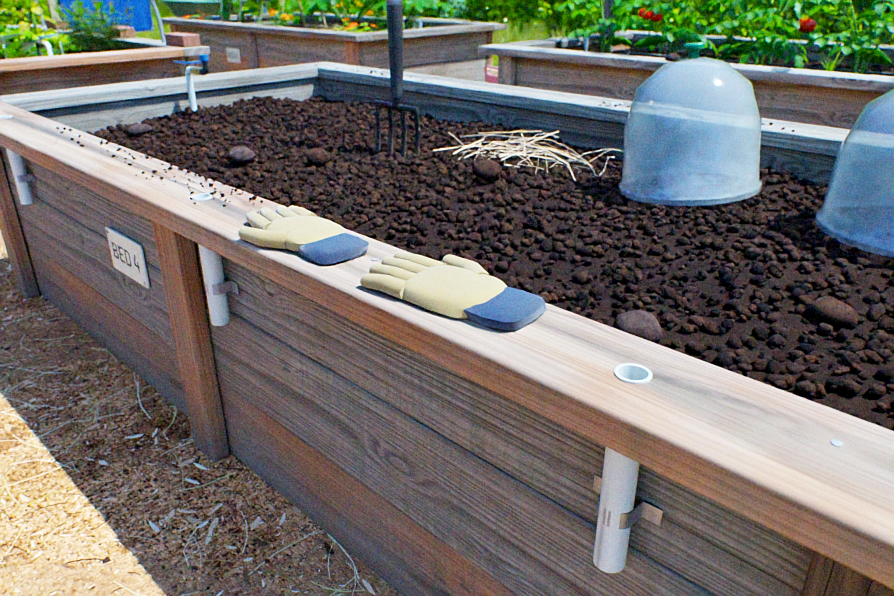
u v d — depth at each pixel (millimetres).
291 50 4821
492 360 676
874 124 2513
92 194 1605
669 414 588
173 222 1106
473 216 1360
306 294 884
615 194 1590
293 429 1241
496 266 1179
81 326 2016
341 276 858
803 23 3332
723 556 668
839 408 822
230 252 998
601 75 3217
